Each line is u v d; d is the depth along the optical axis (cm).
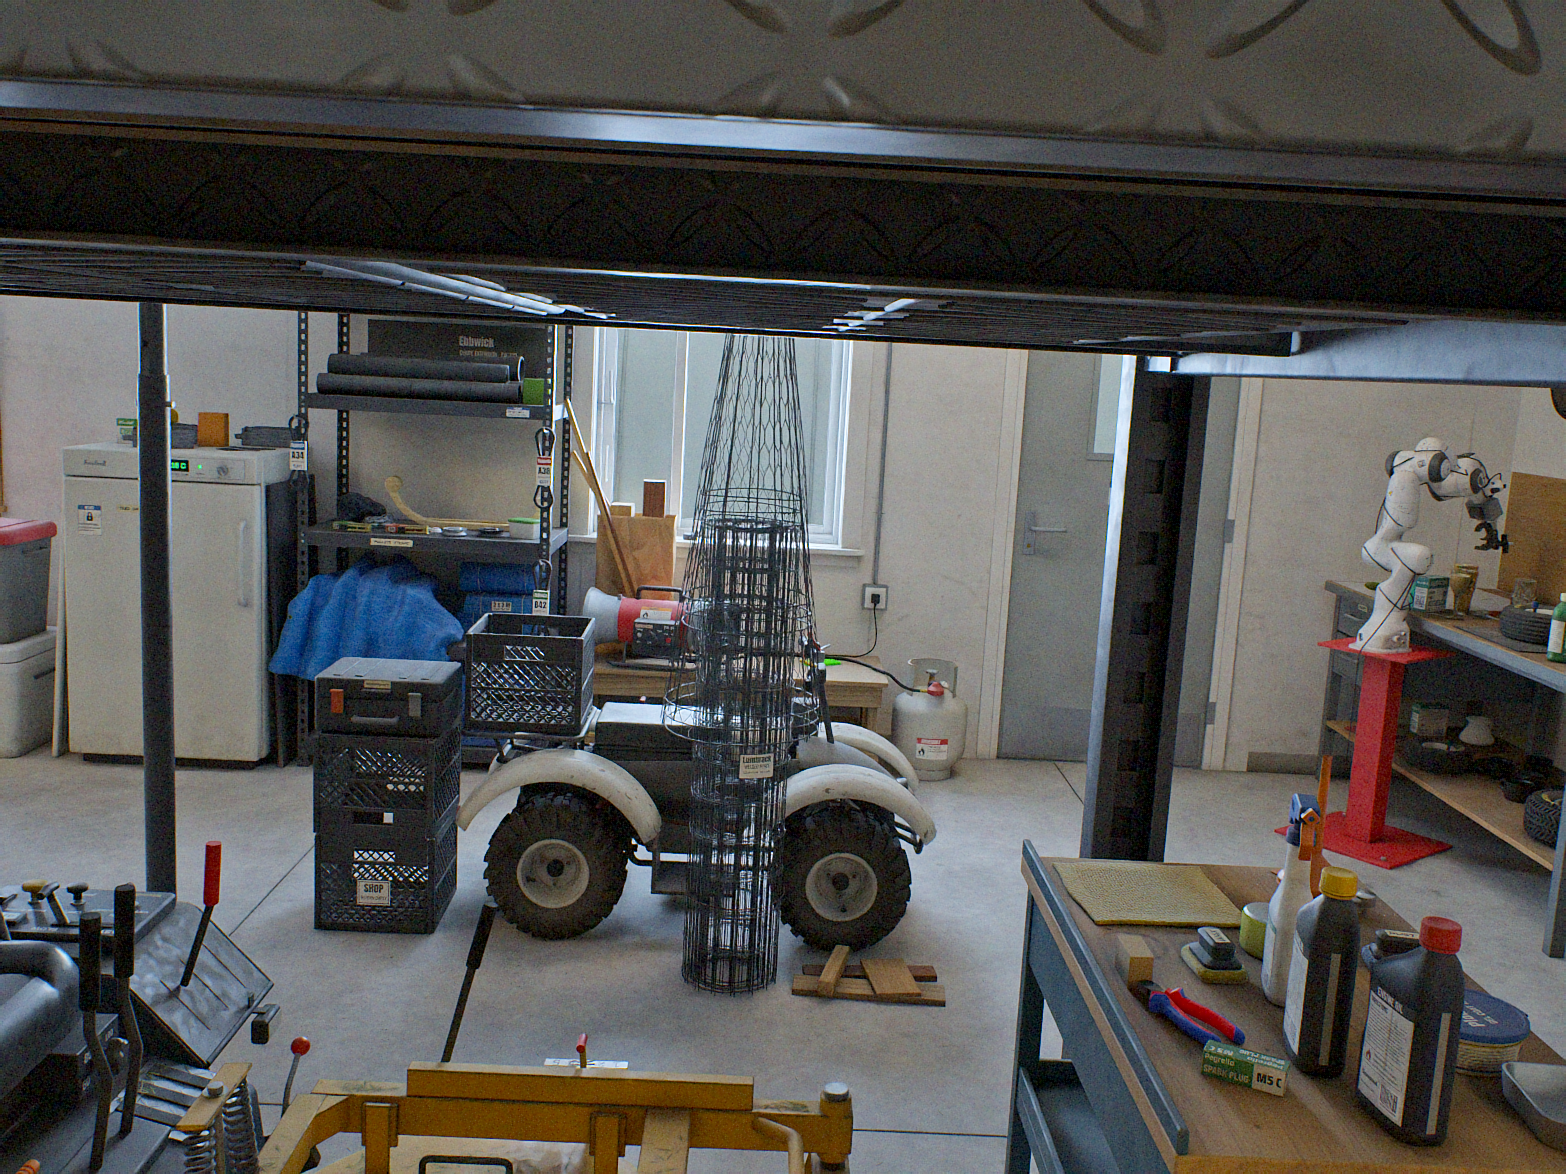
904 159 49.4
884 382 576.1
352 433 577.4
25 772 514.4
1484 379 124.4
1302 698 598.1
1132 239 69.2
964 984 378.2
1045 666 595.4
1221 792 569.3
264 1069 315.3
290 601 526.6
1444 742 526.3
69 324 569.7
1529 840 440.6
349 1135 290.9
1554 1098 158.3
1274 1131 148.8
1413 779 508.1
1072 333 124.8
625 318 158.1
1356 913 158.4
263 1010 244.6
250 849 449.4
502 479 580.9
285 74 22.3
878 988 365.9
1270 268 69.5
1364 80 22.5
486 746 543.7
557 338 572.2
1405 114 22.5
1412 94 22.5
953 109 22.5
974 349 574.4
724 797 355.0
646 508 562.6
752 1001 361.5
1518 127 22.6
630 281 77.7
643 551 561.5
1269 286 69.6
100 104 24.7
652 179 68.6
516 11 22.2
